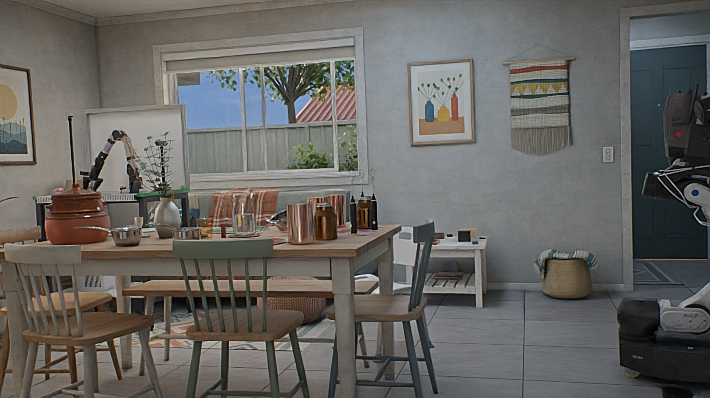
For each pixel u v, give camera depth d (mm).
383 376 3308
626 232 5082
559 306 4696
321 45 5602
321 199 3012
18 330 2855
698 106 2854
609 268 5140
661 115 6452
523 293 5186
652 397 2905
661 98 6442
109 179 5101
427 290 4836
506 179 5289
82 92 5907
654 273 5806
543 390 3032
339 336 2495
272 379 2457
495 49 5247
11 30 5129
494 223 5335
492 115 5284
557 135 5157
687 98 3017
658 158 6482
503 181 5296
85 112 5083
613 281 5139
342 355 2498
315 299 4372
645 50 6450
